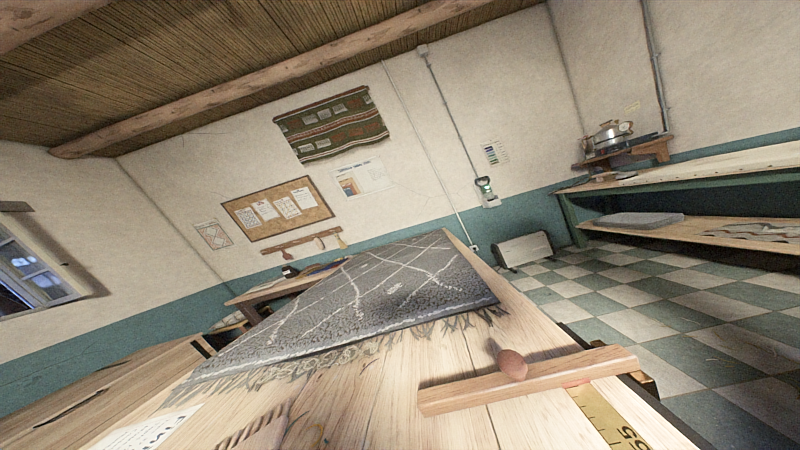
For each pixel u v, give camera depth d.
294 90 1.556
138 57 1.030
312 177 1.746
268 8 0.992
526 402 0.205
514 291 0.419
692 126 1.069
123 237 1.520
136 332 1.359
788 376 0.564
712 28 0.869
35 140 1.318
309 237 1.864
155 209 1.786
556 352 0.251
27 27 0.752
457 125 1.645
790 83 0.771
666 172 0.965
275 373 0.382
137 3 0.839
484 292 0.433
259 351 0.467
